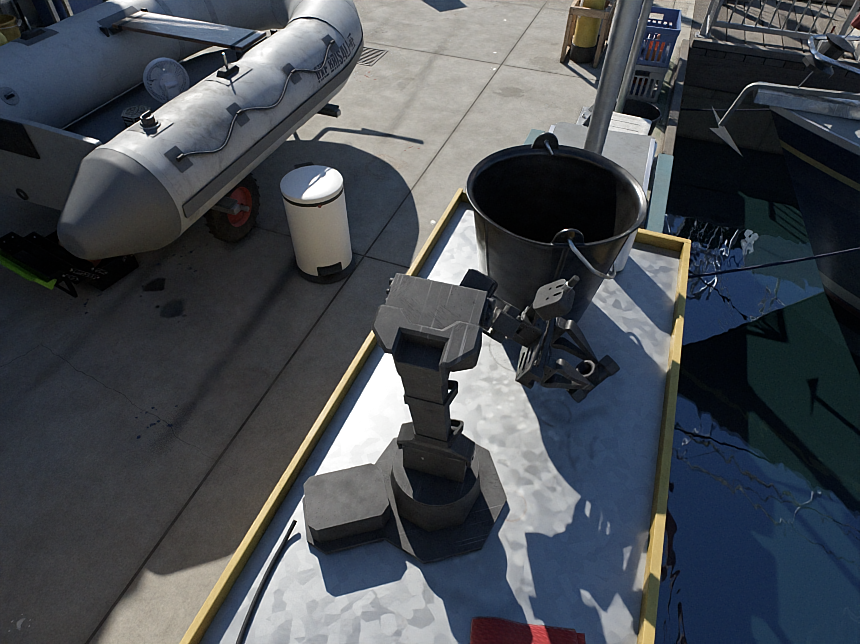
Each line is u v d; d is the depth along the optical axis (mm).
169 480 1855
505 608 745
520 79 4027
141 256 2636
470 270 725
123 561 1673
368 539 796
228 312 2391
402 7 5044
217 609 735
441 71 4105
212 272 2564
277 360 2213
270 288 2496
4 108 2263
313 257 2453
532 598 754
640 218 914
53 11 3771
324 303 2435
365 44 4440
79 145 1878
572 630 725
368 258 2645
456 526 810
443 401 564
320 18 2659
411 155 3290
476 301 507
